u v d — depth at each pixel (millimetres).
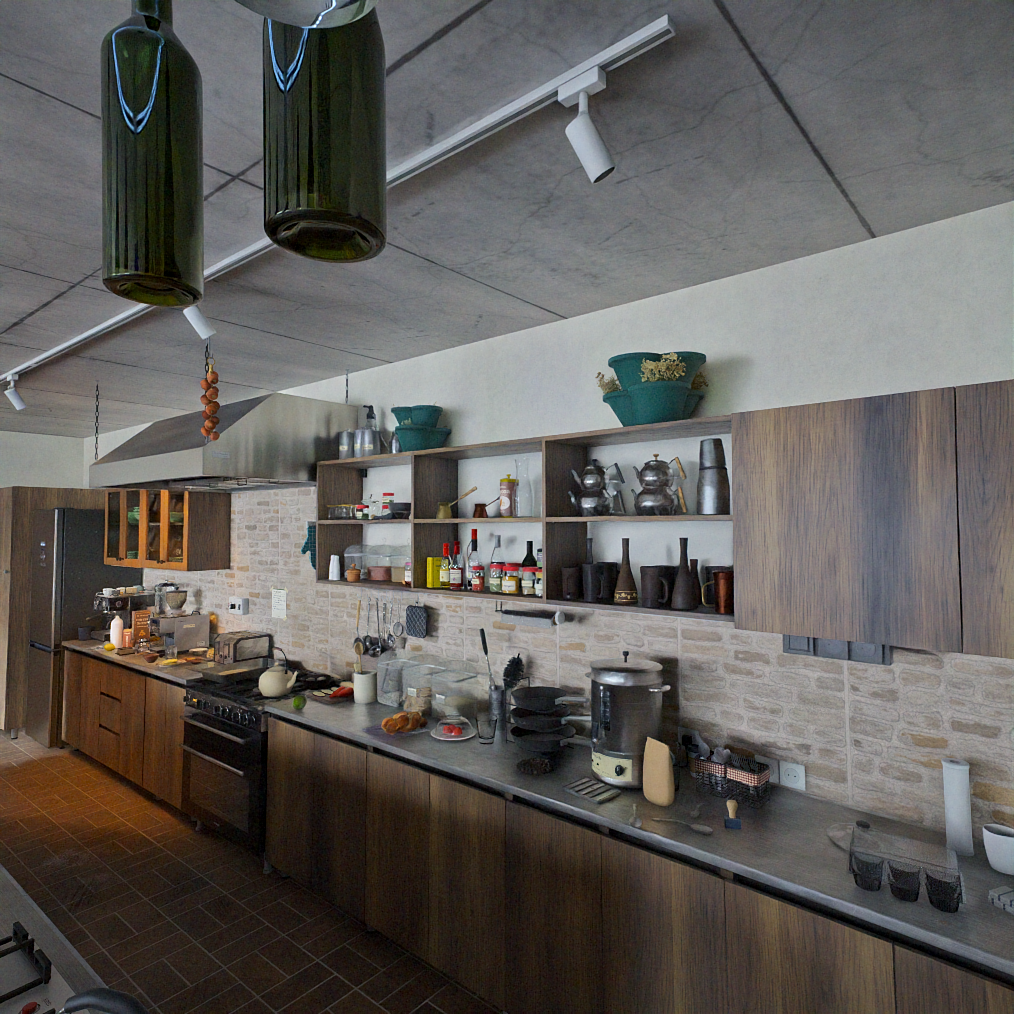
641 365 2317
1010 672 1958
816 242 2244
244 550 4864
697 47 1338
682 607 2314
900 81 1454
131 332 3258
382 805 2863
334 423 3879
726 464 2500
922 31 1315
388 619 3786
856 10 1257
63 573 5562
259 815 3455
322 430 3815
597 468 2661
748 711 2441
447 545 3158
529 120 1563
